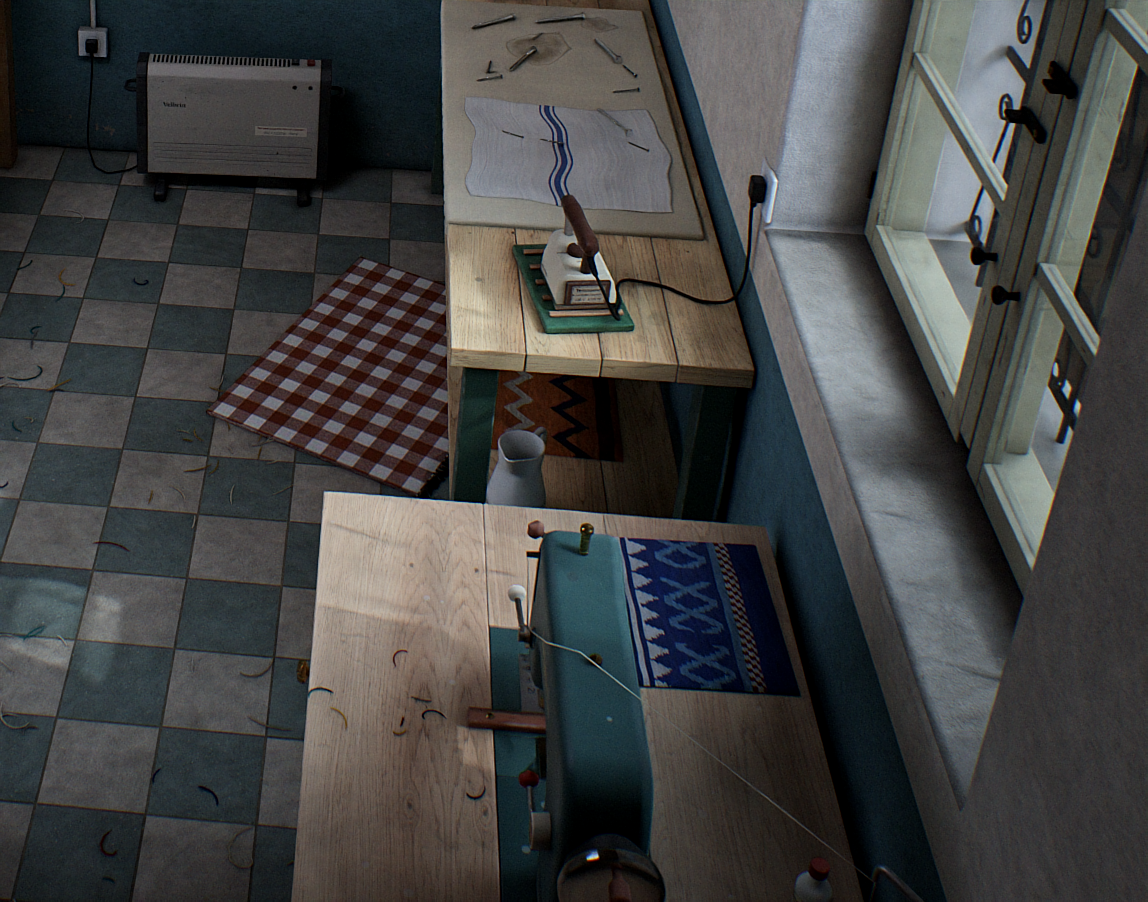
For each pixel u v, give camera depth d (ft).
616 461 11.350
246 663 11.169
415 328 14.532
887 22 9.023
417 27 16.339
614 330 9.764
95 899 9.583
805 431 8.434
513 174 11.294
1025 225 7.202
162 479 12.782
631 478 11.207
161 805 10.161
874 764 7.065
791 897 6.856
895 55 9.101
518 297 10.075
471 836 7.087
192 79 15.962
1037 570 5.515
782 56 9.390
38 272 15.247
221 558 12.042
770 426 9.139
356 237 15.875
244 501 12.579
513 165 11.402
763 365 9.381
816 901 6.582
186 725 10.700
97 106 17.068
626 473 11.251
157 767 10.409
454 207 10.907
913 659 6.767
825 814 7.218
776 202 9.561
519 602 7.803
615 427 11.655
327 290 15.026
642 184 11.208
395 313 14.727
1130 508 4.887
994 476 7.464
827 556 7.927
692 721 7.654
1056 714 5.305
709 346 9.670
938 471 7.782
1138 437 4.864
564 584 7.151
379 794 7.267
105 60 16.829
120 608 11.591
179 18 16.547
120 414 13.468
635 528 8.782
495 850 7.028
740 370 9.491
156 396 13.678
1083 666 5.132
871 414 8.148
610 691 6.617
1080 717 5.132
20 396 13.649
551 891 6.425
